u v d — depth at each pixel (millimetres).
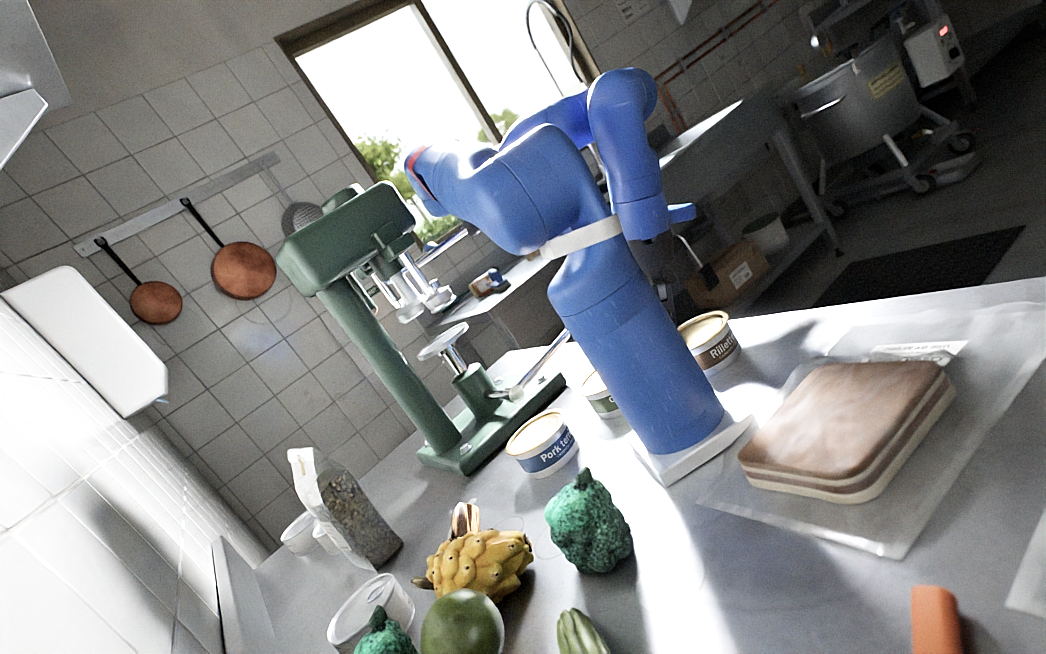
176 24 2234
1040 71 3597
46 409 822
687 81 3416
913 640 333
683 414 578
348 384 2406
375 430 2443
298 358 2325
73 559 487
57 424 807
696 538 501
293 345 2320
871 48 2900
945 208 2788
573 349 1136
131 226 2103
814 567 416
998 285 571
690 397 578
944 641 323
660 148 3170
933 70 3032
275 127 2352
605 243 540
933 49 2988
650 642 440
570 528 507
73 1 2107
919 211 2908
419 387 950
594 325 559
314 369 2349
